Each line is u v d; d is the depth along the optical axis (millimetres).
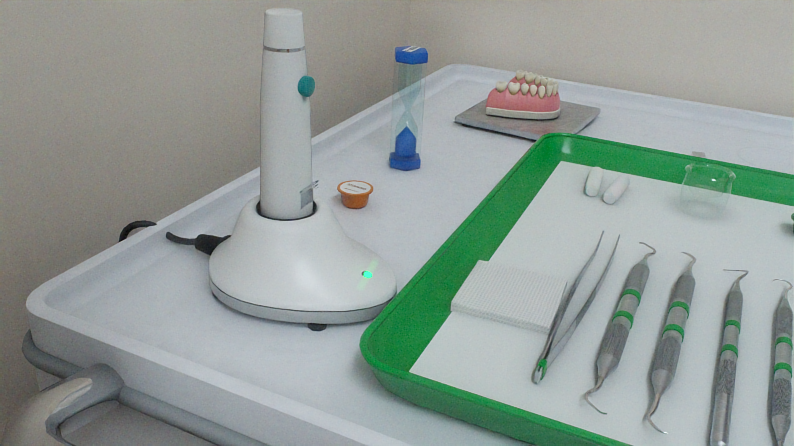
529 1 758
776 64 681
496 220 466
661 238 461
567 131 625
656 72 729
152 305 374
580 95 747
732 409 317
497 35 786
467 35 800
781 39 671
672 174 552
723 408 307
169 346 344
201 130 541
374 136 617
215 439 306
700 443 297
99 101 448
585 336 361
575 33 749
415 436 299
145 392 324
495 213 470
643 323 373
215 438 306
